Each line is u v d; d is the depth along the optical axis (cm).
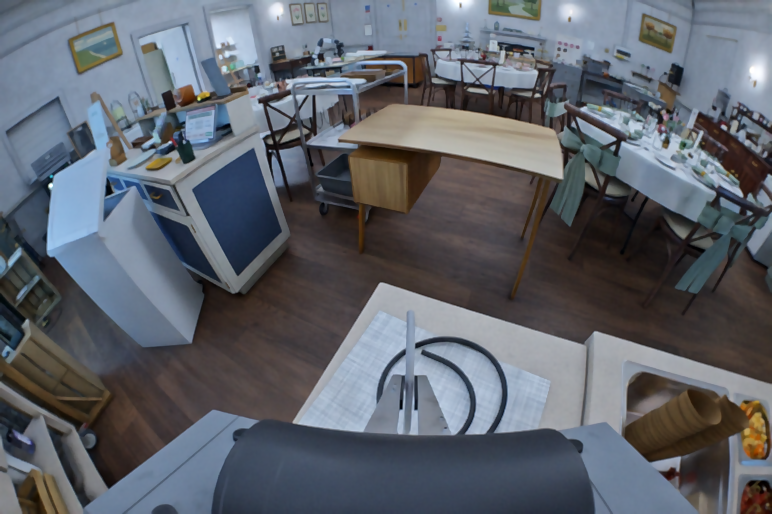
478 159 102.0
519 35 444.3
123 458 87.9
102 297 101.8
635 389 39.2
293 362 129.4
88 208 78.7
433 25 517.0
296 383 121.8
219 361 130.0
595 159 118.0
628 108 285.1
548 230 183.7
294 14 483.9
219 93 115.8
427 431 10.5
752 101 132.5
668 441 24.6
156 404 111.0
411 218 200.4
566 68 396.6
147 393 114.8
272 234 165.3
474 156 103.4
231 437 6.9
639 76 372.8
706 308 119.3
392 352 47.0
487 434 5.3
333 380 44.0
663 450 29.5
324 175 199.5
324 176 187.5
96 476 65.4
